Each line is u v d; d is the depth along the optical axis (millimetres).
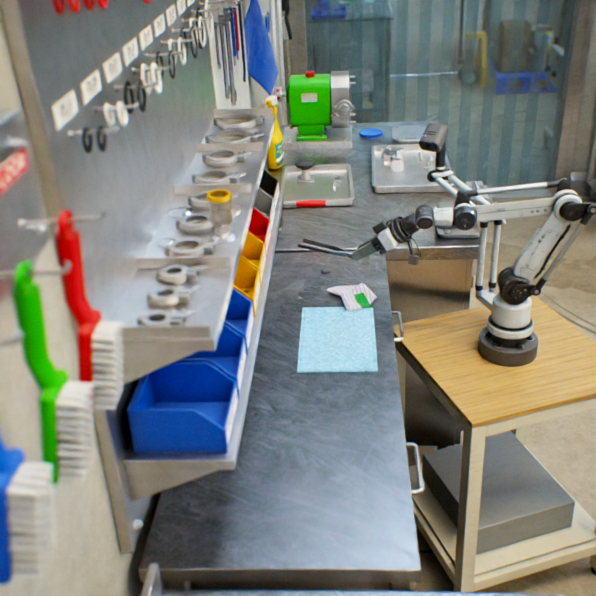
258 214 1922
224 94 2348
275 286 2150
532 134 6071
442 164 2322
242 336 1456
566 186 1957
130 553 1339
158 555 1323
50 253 998
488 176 5324
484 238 2181
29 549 717
